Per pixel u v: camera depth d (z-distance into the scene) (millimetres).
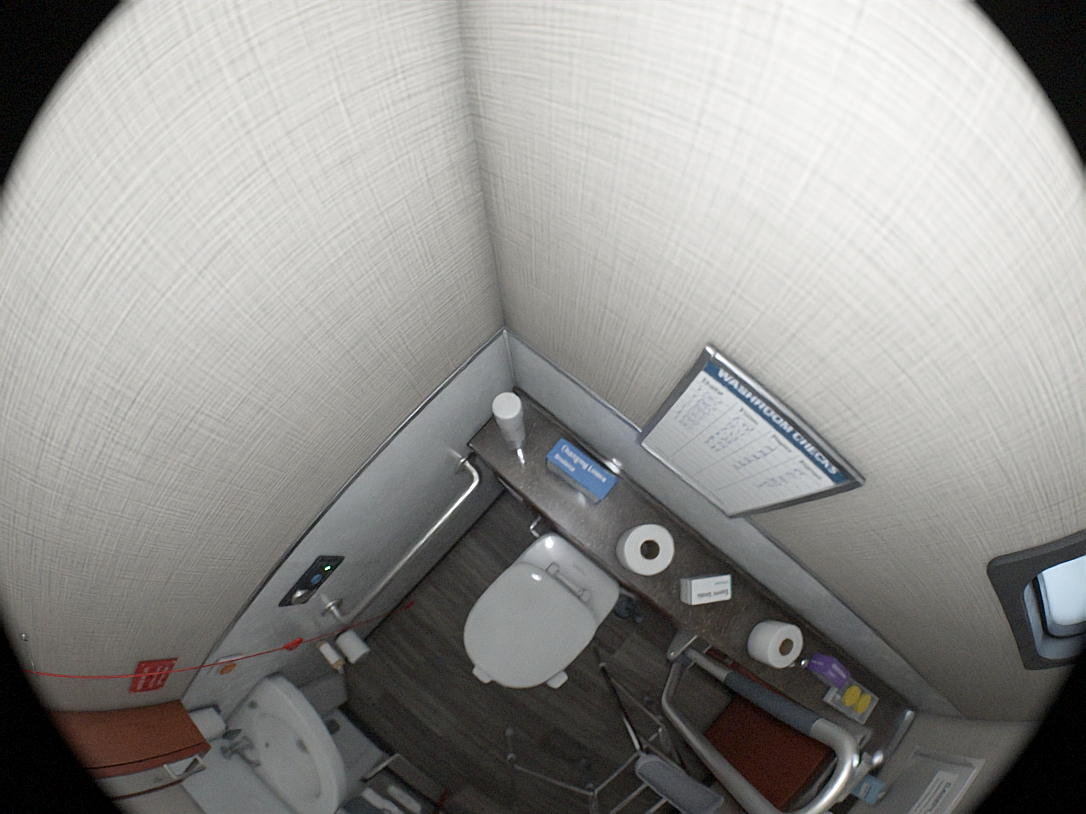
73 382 97
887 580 317
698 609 710
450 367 590
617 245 310
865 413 225
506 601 1057
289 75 130
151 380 175
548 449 859
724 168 182
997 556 133
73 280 71
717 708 1230
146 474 197
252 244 204
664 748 825
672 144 193
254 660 551
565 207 315
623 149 222
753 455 384
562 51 174
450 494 1015
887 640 395
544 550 1166
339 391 404
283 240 227
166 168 102
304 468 424
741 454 402
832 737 224
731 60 118
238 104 117
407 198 305
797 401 282
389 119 224
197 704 374
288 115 155
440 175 315
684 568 749
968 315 106
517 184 330
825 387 245
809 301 207
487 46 198
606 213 287
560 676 983
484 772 1116
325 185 225
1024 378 79
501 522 1610
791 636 585
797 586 552
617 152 228
